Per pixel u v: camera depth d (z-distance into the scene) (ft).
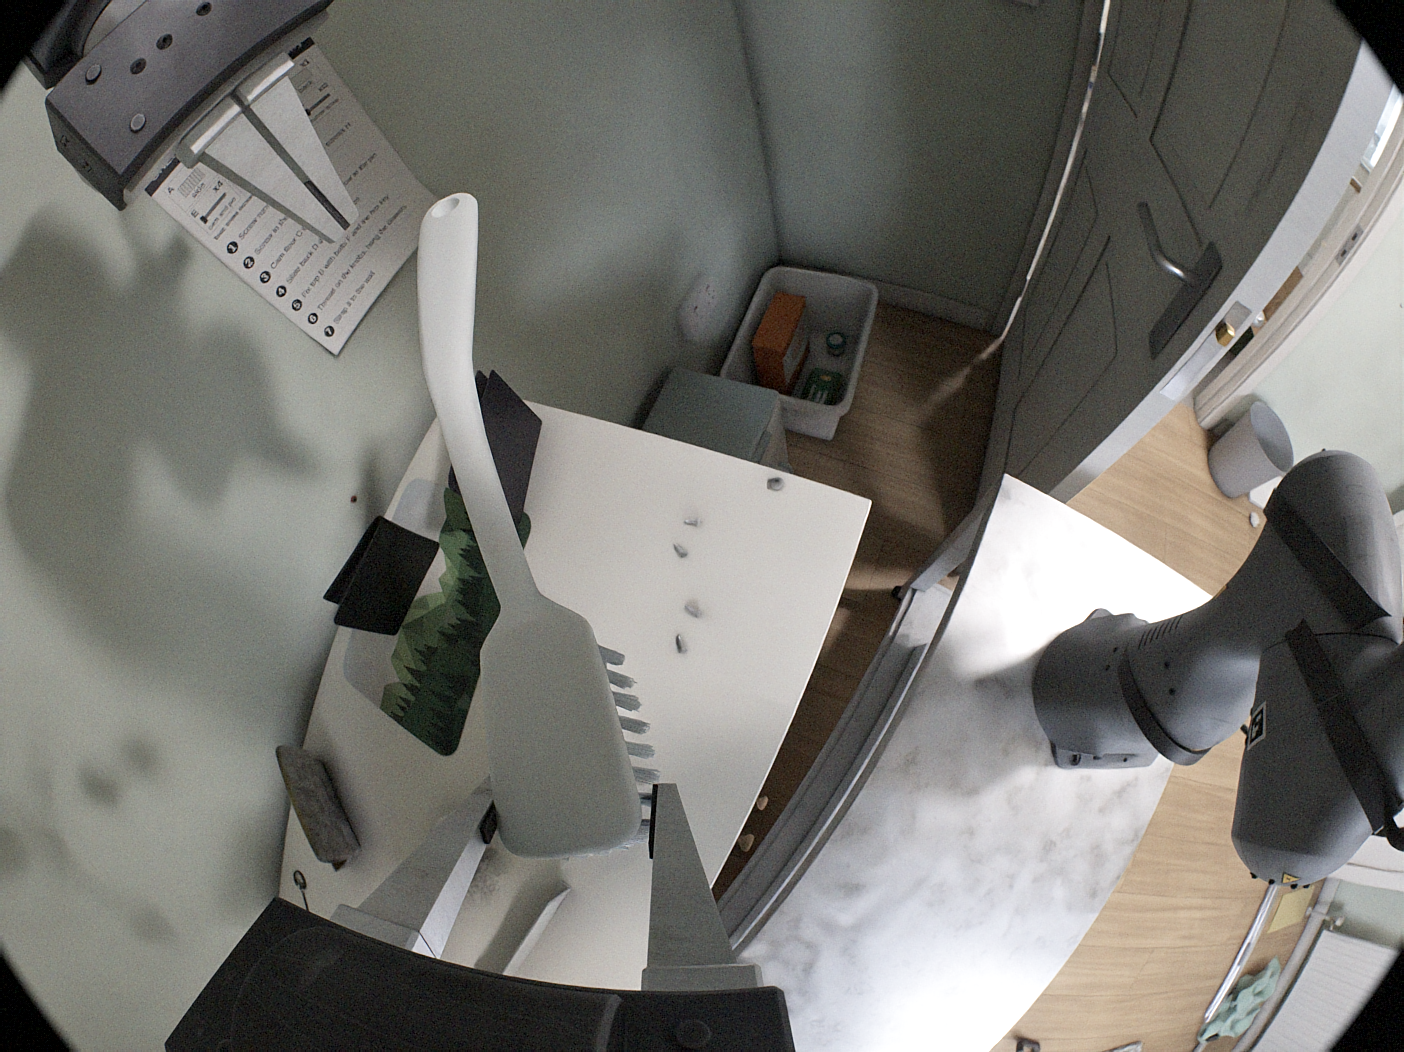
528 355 2.138
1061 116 1.897
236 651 1.092
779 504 1.229
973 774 1.293
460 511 1.467
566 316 2.277
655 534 1.281
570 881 1.006
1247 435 2.520
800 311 4.077
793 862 2.552
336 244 1.057
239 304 0.836
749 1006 0.171
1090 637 1.169
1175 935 1.734
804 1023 1.063
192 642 0.913
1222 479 3.049
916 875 1.215
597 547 1.308
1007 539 1.523
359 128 0.892
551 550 1.339
